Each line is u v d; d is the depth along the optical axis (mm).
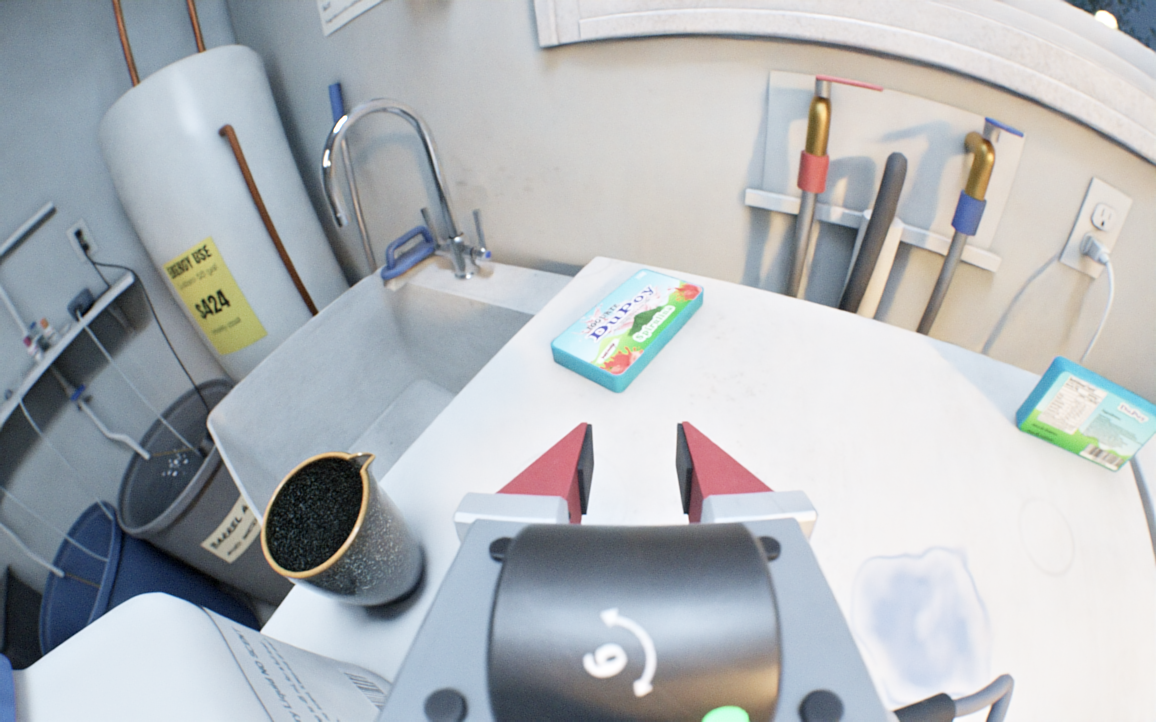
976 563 176
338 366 758
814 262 475
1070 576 141
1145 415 138
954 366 303
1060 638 116
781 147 397
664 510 244
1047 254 284
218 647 67
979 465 226
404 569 184
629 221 575
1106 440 175
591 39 392
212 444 764
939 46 224
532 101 502
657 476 263
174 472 709
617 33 373
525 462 279
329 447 765
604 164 527
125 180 384
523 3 395
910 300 432
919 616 164
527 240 698
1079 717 72
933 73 255
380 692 137
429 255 767
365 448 820
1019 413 240
